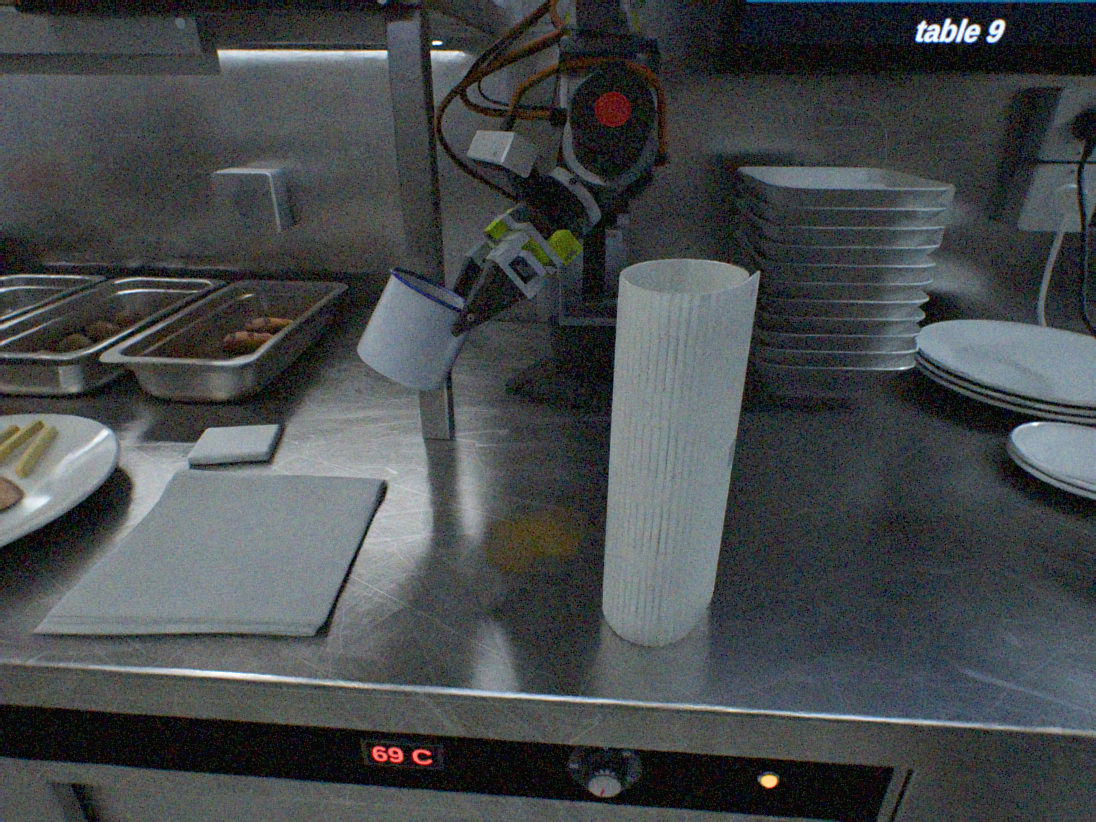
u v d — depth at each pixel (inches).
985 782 16.90
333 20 23.38
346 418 28.64
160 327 31.75
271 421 28.34
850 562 20.20
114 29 20.86
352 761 18.40
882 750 15.55
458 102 35.49
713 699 15.65
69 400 30.07
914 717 15.24
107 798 21.63
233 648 16.96
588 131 18.53
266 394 30.79
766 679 16.19
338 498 22.52
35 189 39.27
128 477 24.25
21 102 37.15
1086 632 17.66
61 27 20.95
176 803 21.47
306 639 17.25
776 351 28.42
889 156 35.09
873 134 34.69
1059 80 33.01
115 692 16.66
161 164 38.08
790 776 17.34
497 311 20.07
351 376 32.75
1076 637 17.50
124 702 16.81
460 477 24.41
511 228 21.43
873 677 16.27
